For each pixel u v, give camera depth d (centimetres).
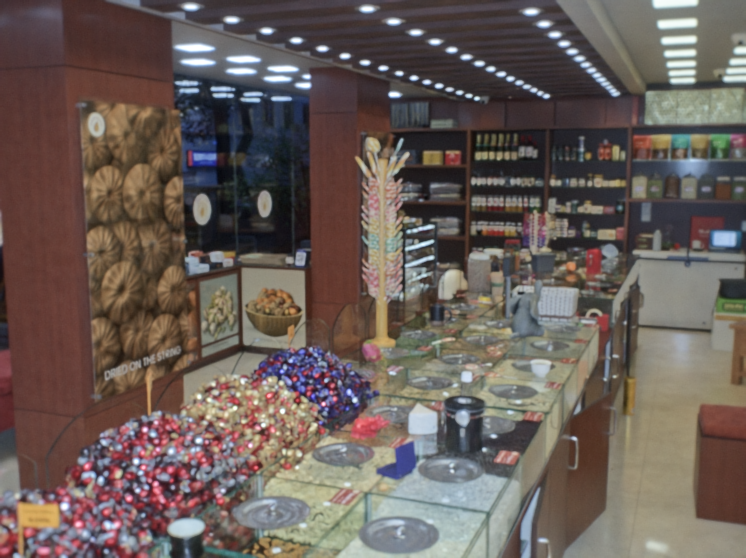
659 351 756.3
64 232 379.2
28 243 388.6
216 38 538.5
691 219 880.6
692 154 864.6
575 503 350.8
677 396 607.9
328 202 707.9
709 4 456.7
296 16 428.4
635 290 693.9
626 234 895.3
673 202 901.8
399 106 1002.8
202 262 708.6
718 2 451.0
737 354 635.5
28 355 398.5
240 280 741.6
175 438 204.7
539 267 640.6
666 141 873.2
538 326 396.7
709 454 388.8
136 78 413.2
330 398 268.7
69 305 384.1
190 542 169.0
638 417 557.1
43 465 404.9
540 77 721.1
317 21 448.6
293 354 283.1
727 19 503.0
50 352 392.7
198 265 696.7
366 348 340.8
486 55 578.8
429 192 1008.5
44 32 367.7
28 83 375.3
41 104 374.0
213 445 212.0
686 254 841.5
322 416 273.7
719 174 880.0
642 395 610.7
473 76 731.3
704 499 392.5
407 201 987.8
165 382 450.8
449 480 214.8
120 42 400.2
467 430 234.0
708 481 390.7
